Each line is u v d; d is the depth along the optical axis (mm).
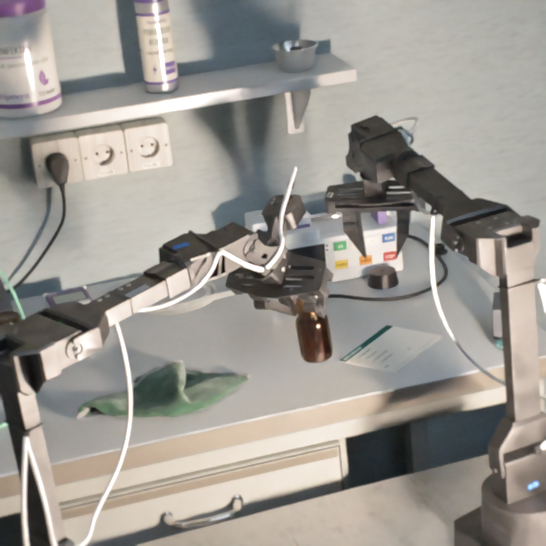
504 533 1909
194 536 2063
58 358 1628
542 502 1909
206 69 2623
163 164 2618
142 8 2456
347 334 2380
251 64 2644
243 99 2504
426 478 2151
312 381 2231
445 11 2715
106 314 1694
